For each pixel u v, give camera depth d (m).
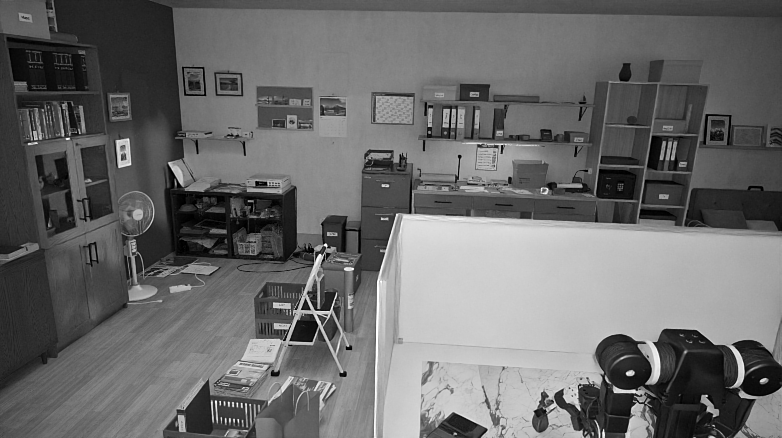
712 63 4.819
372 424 2.723
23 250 2.858
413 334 2.156
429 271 2.077
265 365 3.118
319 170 5.420
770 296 1.986
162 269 4.882
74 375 3.097
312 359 3.354
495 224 2.003
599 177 4.835
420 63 5.049
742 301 2.001
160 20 4.910
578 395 1.411
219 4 4.831
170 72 5.142
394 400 1.759
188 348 3.450
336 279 4.335
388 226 4.855
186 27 5.157
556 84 4.989
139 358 3.308
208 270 4.883
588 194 4.760
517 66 4.977
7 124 2.900
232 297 4.295
